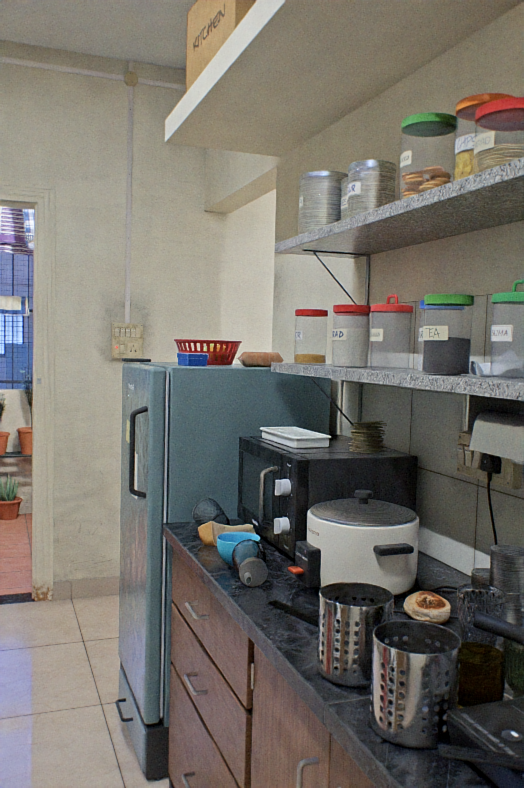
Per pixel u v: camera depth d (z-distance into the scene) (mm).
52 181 3658
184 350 2475
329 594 1215
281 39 1769
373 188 1756
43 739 2478
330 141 2443
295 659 1221
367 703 1076
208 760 1747
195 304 3964
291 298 2764
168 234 3883
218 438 2243
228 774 1596
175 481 2205
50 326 3701
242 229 4025
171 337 3931
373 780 930
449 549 1778
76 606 3734
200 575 1724
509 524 1570
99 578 3888
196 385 2205
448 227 1657
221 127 2495
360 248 2040
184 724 1971
